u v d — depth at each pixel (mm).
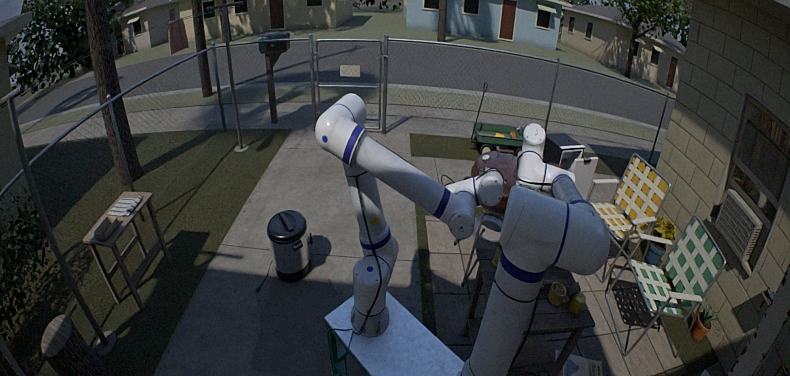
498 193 1105
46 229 1136
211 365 1731
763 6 760
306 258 2359
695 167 2053
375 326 1401
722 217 1625
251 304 2150
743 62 1235
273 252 2245
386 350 1354
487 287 1522
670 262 1829
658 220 2414
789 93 693
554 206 646
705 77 1800
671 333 1842
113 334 1724
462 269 2522
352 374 1799
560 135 3389
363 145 1079
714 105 1720
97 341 1635
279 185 3414
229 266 2423
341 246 2693
